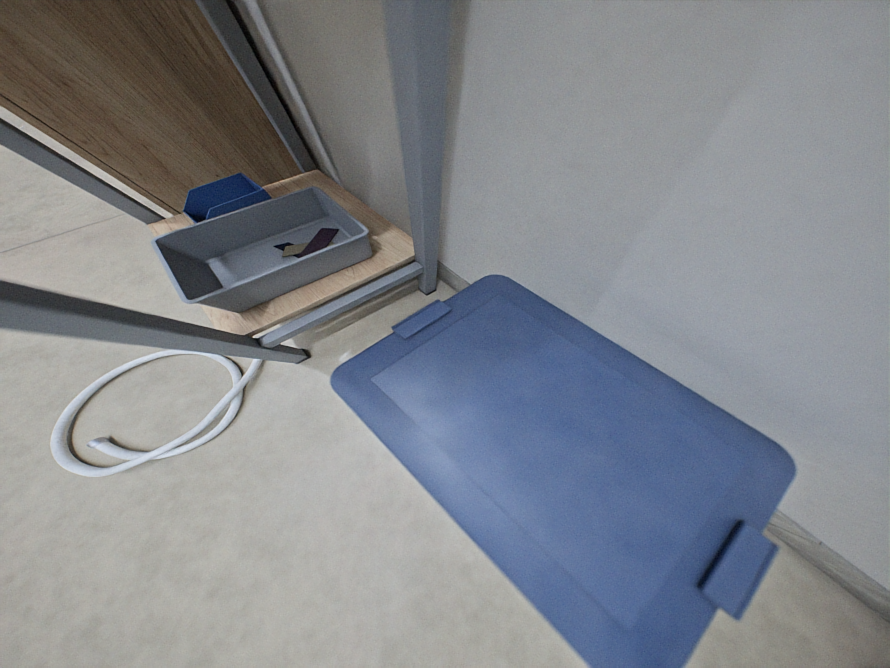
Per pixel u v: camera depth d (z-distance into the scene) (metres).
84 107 0.383
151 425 0.461
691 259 0.188
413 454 0.235
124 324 0.206
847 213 0.123
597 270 0.259
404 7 0.137
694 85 0.128
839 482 0.238
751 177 0.137
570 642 0.177
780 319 0.175
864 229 0.123
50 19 0.313
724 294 0.189
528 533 0.205
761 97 0.116
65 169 0.366
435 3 0.138
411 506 0.400
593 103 0.162
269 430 0.456
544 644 0.327
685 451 0.234
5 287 0.154
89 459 0.434
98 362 0.521
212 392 0.490
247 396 0.486
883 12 0.087
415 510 0.397
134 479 0.419
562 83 0.166
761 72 0.112
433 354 0.282
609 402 0.256
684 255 0.189
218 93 0.447
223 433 0.453
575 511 0.212
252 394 0.487
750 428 0.245
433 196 0.284
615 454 0.233
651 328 0.264
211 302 0.325
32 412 0.473
